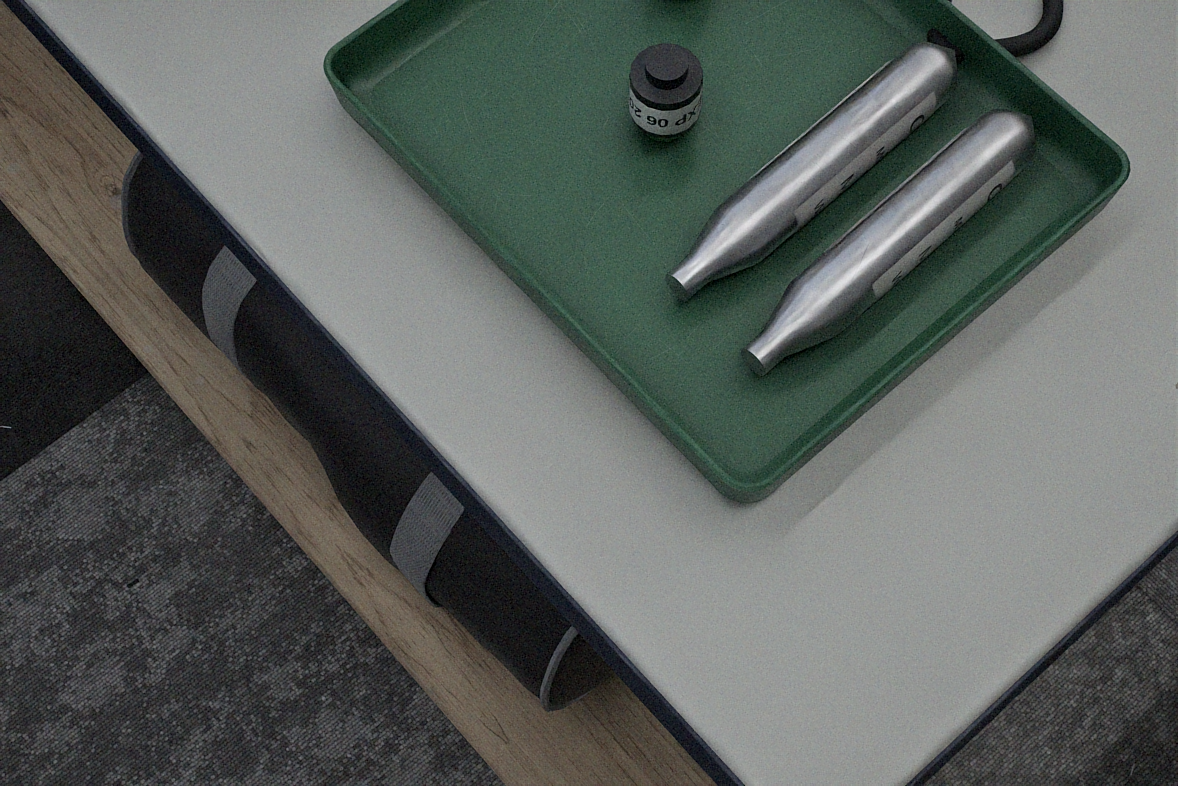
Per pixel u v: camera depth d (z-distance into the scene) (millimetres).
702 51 758
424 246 725
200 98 754
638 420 693
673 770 1246
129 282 1404
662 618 661
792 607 662
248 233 728
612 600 664
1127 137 744
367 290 717
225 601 1614
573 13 766
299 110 752
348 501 1236
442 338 708
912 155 736
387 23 744
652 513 678
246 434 1351
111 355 1715
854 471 684
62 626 1606
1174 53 761
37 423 1686
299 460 1342
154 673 1588
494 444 690
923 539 673
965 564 669
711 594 665
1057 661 1587
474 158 737
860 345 701
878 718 645
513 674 1213
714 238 697
